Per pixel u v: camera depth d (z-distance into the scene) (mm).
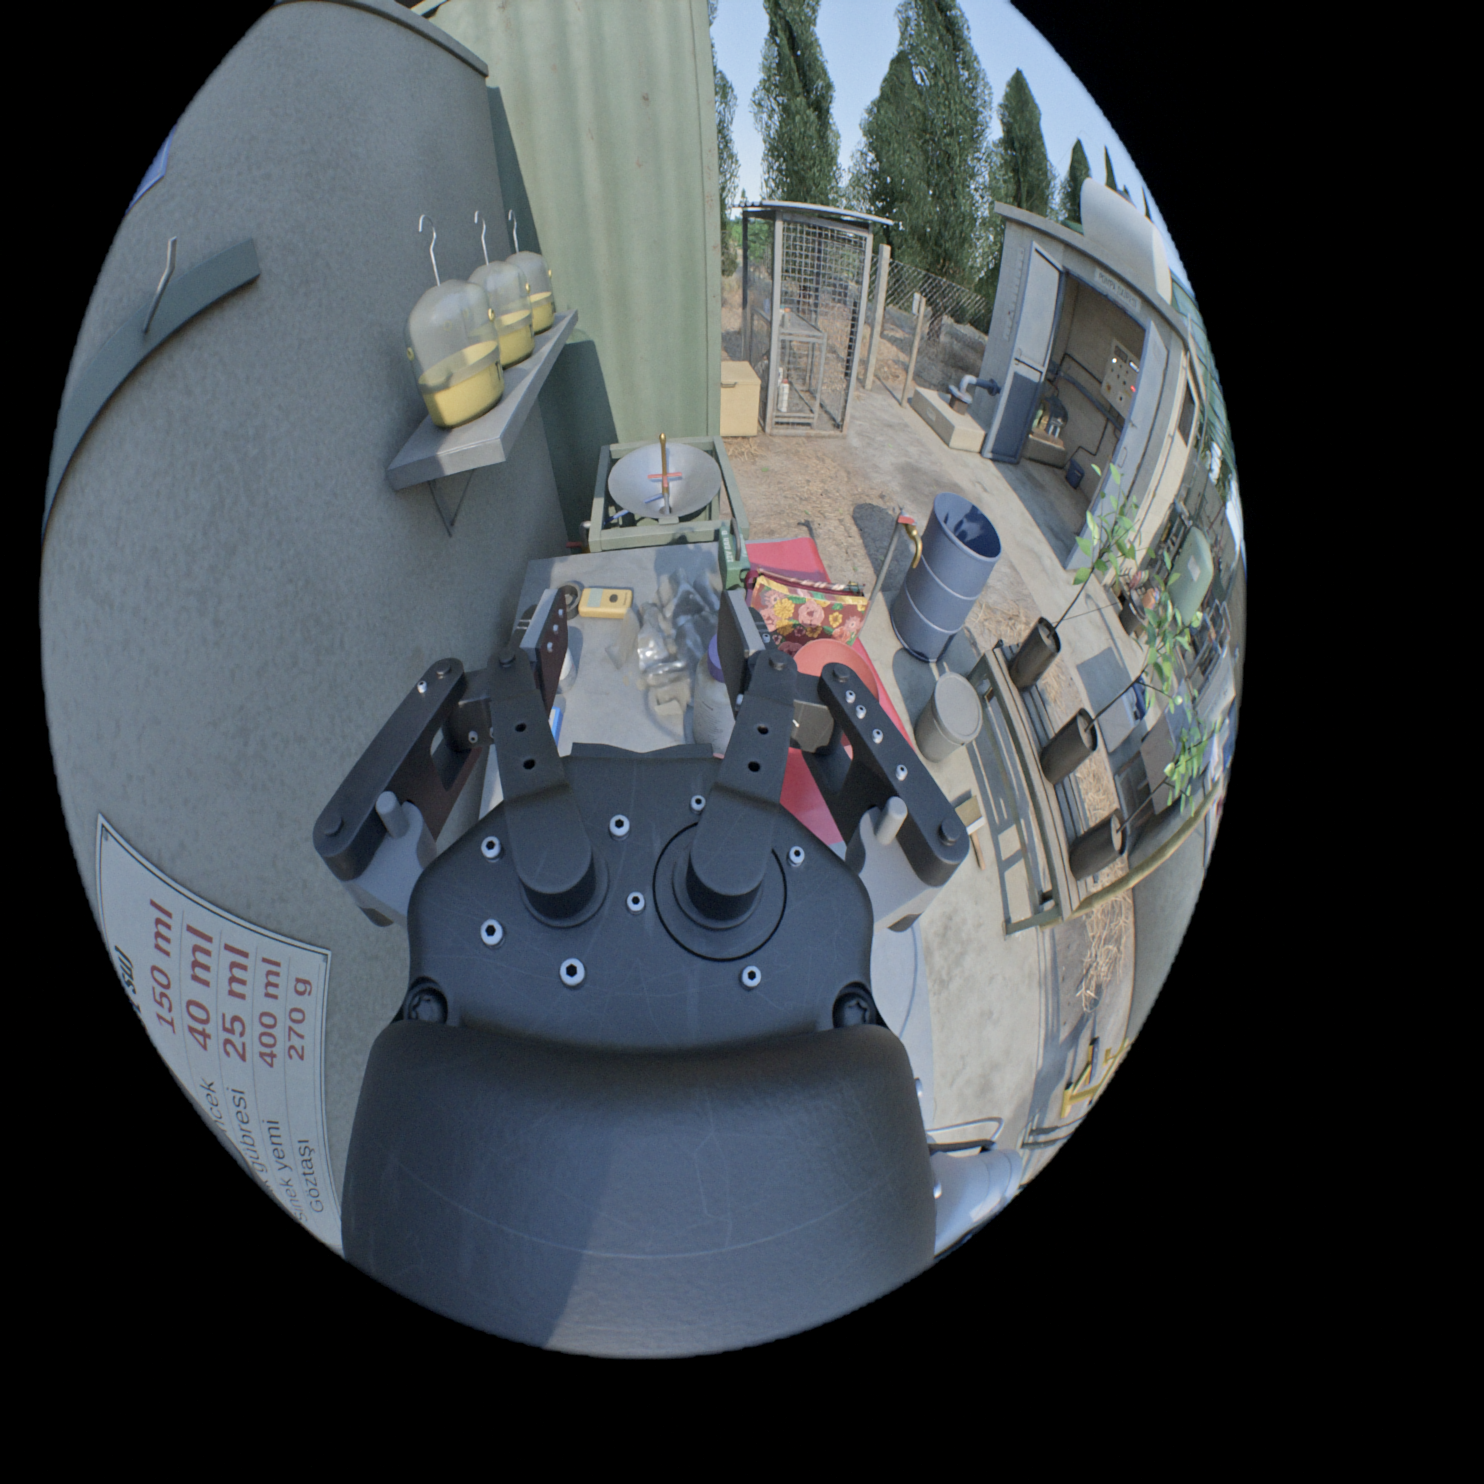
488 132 564
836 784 86
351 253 282
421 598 521
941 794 56
